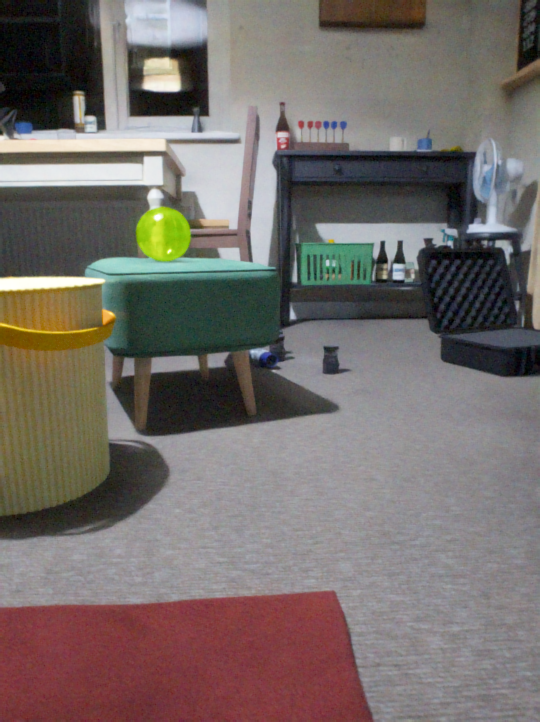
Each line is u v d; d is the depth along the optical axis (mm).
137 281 1074
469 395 1441
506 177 2315
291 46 2705
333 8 2611
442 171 2607
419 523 779
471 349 1724
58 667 502
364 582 643
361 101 2778
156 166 1950
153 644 533
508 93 2618
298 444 1096
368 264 2676
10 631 550
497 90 2613
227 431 1176
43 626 558
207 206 2844
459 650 530
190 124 2916
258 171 2822
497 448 1063
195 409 1336
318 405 1362
